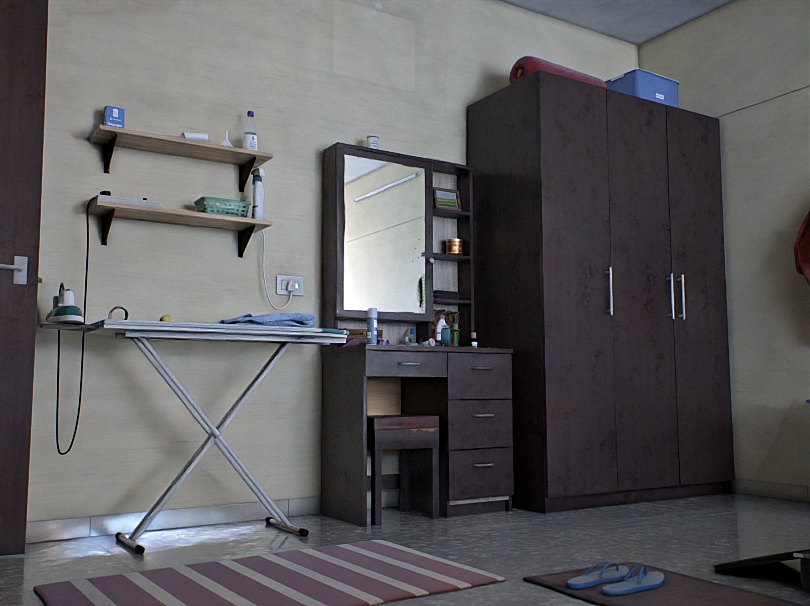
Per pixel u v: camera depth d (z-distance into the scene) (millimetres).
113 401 3226
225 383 3480
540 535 3112
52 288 3142
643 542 2974
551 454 3659
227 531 3225
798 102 4195
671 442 4099
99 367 3209
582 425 3778
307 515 3619
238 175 3597
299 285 3702
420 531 3203
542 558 2693
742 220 4435
